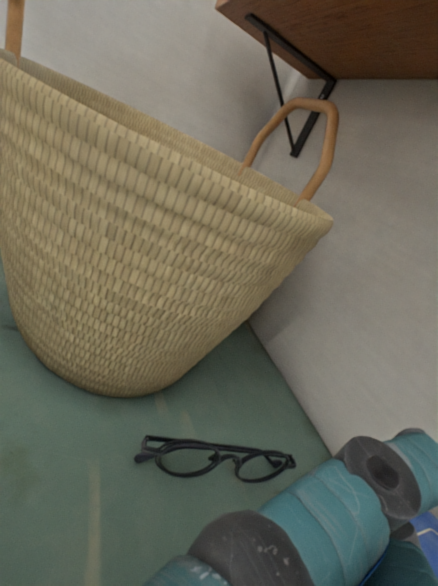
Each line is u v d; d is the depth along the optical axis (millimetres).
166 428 282
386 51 327
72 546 185
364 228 375
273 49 478
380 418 312
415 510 61
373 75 396
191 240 160
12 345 287
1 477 198
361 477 63
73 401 265
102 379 254
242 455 293
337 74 450
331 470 63
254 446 309
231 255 170
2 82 165
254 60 536
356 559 52
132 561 191
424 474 70
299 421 370
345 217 403
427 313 294
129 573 185
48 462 217
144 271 174
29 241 197
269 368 440
